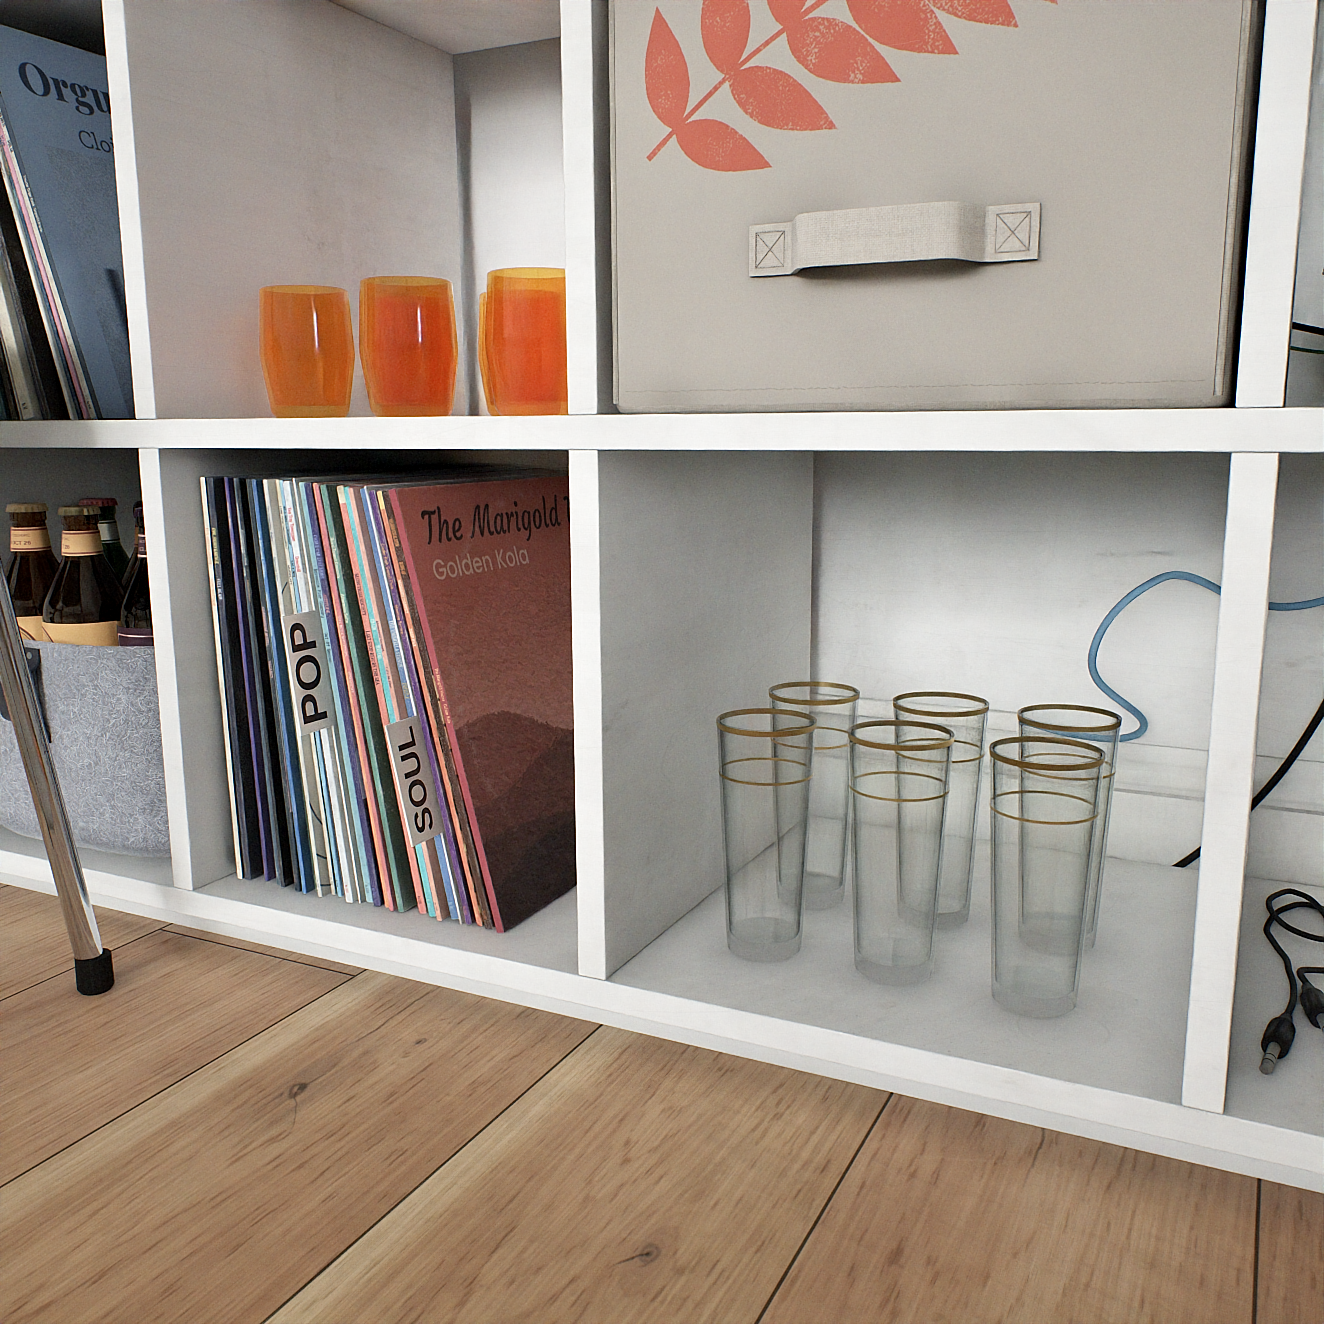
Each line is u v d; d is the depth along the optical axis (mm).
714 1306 564
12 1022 838
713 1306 564
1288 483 935
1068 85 586
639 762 810
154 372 879
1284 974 794
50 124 976
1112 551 998
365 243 1066
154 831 1002
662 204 686
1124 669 1009
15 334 983
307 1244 608
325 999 869
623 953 810
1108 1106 658
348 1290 576
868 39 624
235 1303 568
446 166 1158
